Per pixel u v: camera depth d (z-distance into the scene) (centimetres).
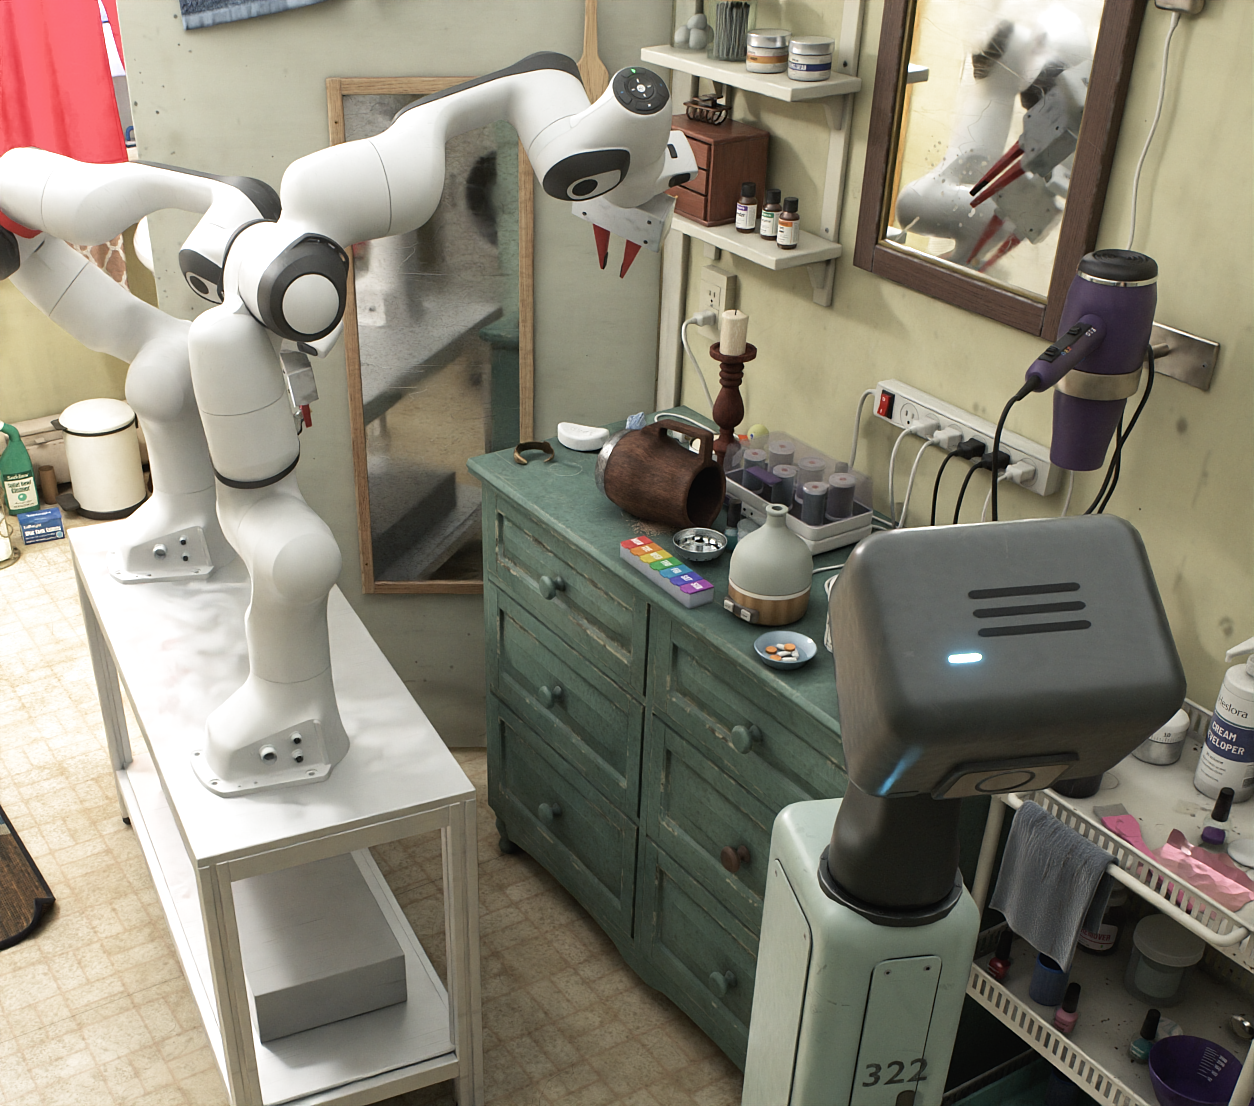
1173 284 181.1
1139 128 178.9
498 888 290.5
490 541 260.0
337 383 281.8
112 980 270.7
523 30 247.1
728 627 207.2
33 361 423.6
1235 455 180.6
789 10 223.1
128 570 257.9
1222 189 172.1
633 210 199.4
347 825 201.8
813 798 200.8
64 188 212.3
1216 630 190.2
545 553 245.4
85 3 376.0
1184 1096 179.0
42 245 231.3
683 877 236.0
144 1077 251.4
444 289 270.8
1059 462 184.2
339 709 223.9
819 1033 75.6
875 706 57.2
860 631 58.1
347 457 290.1
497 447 287.7
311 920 245.2
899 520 234.9
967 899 72.8
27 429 427.0
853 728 59.8
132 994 267.7
